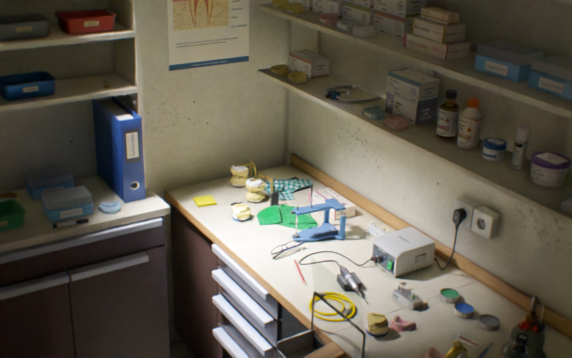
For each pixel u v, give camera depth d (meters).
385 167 2.762
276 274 2.437
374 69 2.707
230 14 2.958
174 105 2.970
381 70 2.674
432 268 2.506
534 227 2.208
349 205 2.837
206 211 2.850
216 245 2.679
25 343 2.556
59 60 2.654
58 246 2.454
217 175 3.205
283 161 3.375
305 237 2.652
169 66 2.895
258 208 2.889
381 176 2.793
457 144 2.237
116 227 2.569
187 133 3.049
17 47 2.343
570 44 1.981
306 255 2.550
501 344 2.122
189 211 2.845
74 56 2.678
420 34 2.221
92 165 2.870
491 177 2.022
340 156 2.998
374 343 2.106
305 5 2.797
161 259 2.739
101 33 2.498
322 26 2.529
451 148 2.218
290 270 2.464
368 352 2.067
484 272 2.402
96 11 2.592
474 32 2.262
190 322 3.116
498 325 2.185
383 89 2.685
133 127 2.573
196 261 2.929
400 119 2.386
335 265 2.504
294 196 3.003
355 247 2.624
